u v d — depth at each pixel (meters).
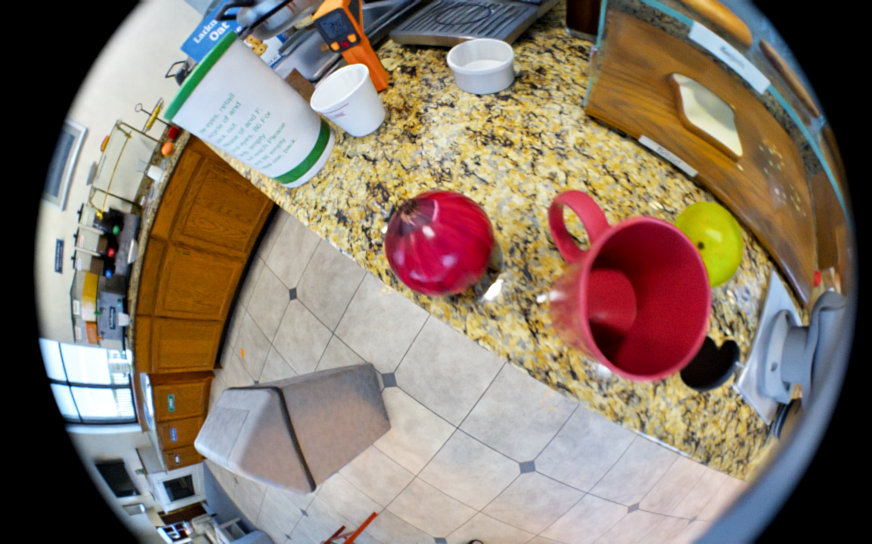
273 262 1.474
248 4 0.121
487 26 0.246
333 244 0.255
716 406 0.130
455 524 0.937
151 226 0.685
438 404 1.085
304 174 0.269
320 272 1.351
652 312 0.144
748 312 0.133
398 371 1.154
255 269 1.520
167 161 0.686
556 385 0.183
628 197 0.189
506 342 0.199
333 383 0.856
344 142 0.278
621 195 0.191
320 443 0.660
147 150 0.675
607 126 0.202
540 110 0.223
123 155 0.494
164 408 0.973
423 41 0.260
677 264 0.108
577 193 0.126
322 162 0.275
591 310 0.182
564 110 0.216
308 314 1.332
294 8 0.169
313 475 0.559
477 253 0.149
